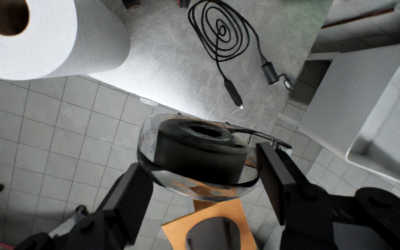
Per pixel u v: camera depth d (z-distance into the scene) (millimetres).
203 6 395
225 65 438
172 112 1432
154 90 427
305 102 1600
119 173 1499
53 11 169
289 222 55
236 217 774
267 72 434
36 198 1443
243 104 472
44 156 1363
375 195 56
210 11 400
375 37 946
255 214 1866
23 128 1286
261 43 437
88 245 59
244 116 482
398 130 1025
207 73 436
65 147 1370
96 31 219
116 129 1397
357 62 817
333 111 847
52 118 1300
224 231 722
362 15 794
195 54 420
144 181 104
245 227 799
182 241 763
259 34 430
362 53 809
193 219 740
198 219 744
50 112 1287
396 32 839
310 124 954
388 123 1077
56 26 173
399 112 1046
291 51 454
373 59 750
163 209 1666
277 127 1623
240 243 746
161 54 408
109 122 1374
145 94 426
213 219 740
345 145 735
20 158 1339
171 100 440
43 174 1400
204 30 406
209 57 426
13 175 1364
